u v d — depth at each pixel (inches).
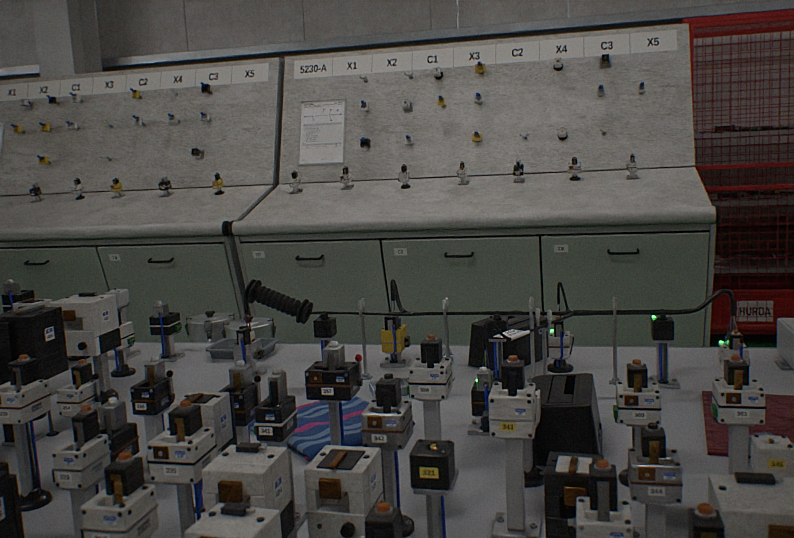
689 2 203.80
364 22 224.19
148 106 146.75
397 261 115.31
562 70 128.99
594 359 50.10
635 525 28.55
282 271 120.21
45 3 223.98
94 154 147.78
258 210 125.86
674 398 41.96
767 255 172.86
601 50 127.99
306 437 37.65
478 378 37.72
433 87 133.87
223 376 50.66
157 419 35.92
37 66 243.52
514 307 114.57
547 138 127.66
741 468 30.12
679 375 45.89
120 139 146.98
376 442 27.93
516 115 129.55
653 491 26.04
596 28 210.02
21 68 244.93
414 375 31.89
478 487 32.38
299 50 223.64
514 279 112.62
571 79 128.38
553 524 24.80
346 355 54.24
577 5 210.24
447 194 122.61
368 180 134.25
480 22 216.75
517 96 130.07
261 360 54.10
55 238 126.05
